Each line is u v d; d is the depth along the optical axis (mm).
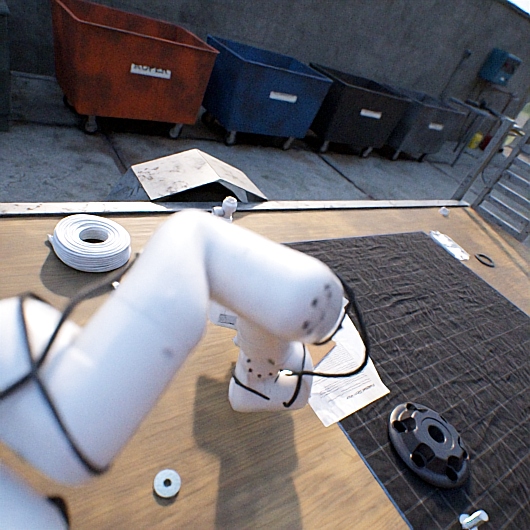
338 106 3478
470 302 1357
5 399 265
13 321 292
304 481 673
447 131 4557
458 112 4378
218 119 3128
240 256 369
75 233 905
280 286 346
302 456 708
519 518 749
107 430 274
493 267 1665
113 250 900
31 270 846
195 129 3283
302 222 1428
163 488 589
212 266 376
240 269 364
